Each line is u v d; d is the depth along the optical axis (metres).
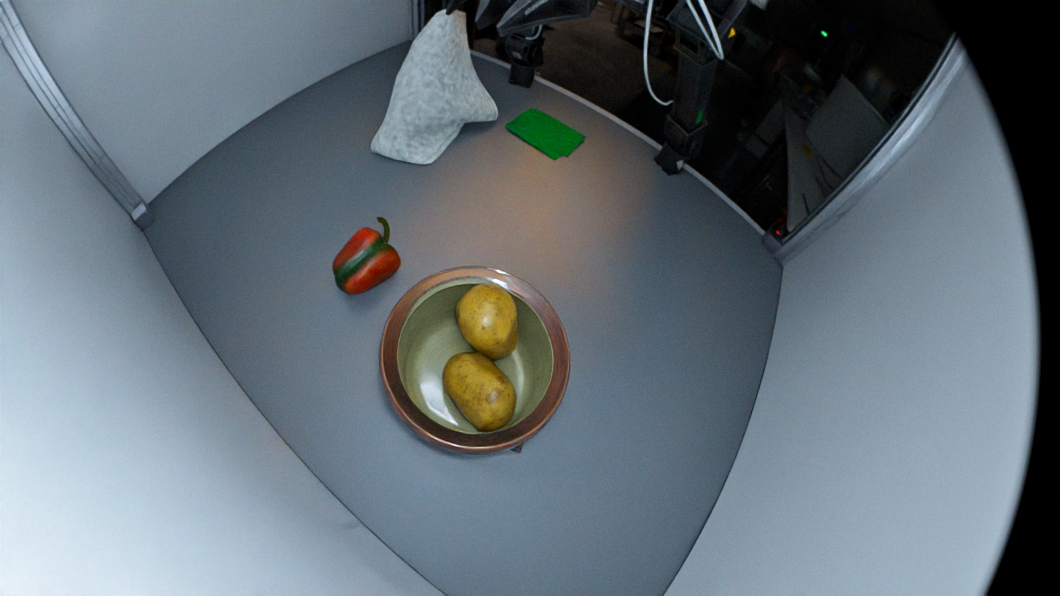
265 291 0.481
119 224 0.385
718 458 0.399
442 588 0.347
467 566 0.358
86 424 0.102
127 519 0.090
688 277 0.509
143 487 0.114
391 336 0.351
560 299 0.484
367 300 0.478
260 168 0.582
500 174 0.574
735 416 0.422
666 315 0.481
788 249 0.503
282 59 0.587
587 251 0.517
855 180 0.283
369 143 0.602
